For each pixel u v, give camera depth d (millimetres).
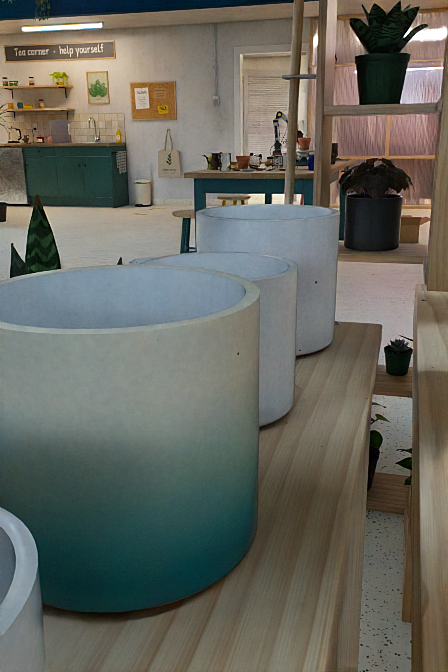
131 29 9359
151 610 269
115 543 249
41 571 258
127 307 345
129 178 9991
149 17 8581
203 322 238
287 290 411
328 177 1720
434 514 442
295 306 429
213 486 260
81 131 9977
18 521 180
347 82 12257
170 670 239
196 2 7863
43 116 10075
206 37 9113
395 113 1556
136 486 243
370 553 1618
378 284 4509
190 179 9738
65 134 9690
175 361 235
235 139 9381
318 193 1599
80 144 9413
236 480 271
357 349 590
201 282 329
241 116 9333
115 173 9571
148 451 241
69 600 258
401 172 1588
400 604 1444
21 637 148
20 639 147
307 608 269
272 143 9657
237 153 9429
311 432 426
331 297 569
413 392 812
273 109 9542
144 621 263
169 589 261
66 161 9587
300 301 543
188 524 257
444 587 372
